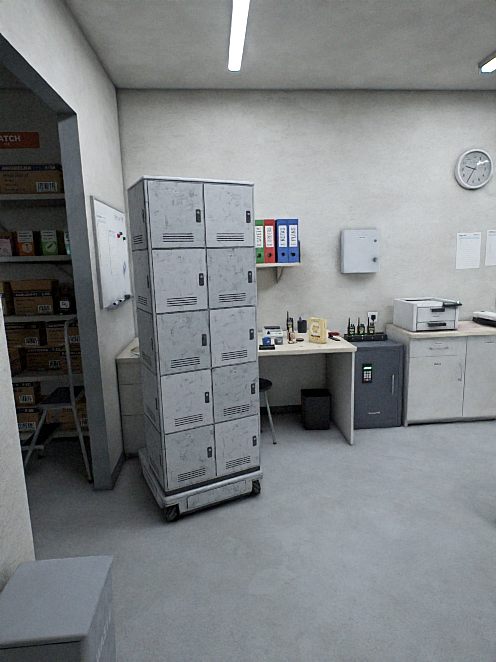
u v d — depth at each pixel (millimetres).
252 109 3174
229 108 3159
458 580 1734
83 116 2239
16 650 1018
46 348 3085
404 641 1469
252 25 2277
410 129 3298
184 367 2051
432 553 1893
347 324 3530
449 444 2953
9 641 1012
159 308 1951
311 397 3194
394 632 1505
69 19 2074
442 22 2302
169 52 2549
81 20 2183
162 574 1813
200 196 1964
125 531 2108
